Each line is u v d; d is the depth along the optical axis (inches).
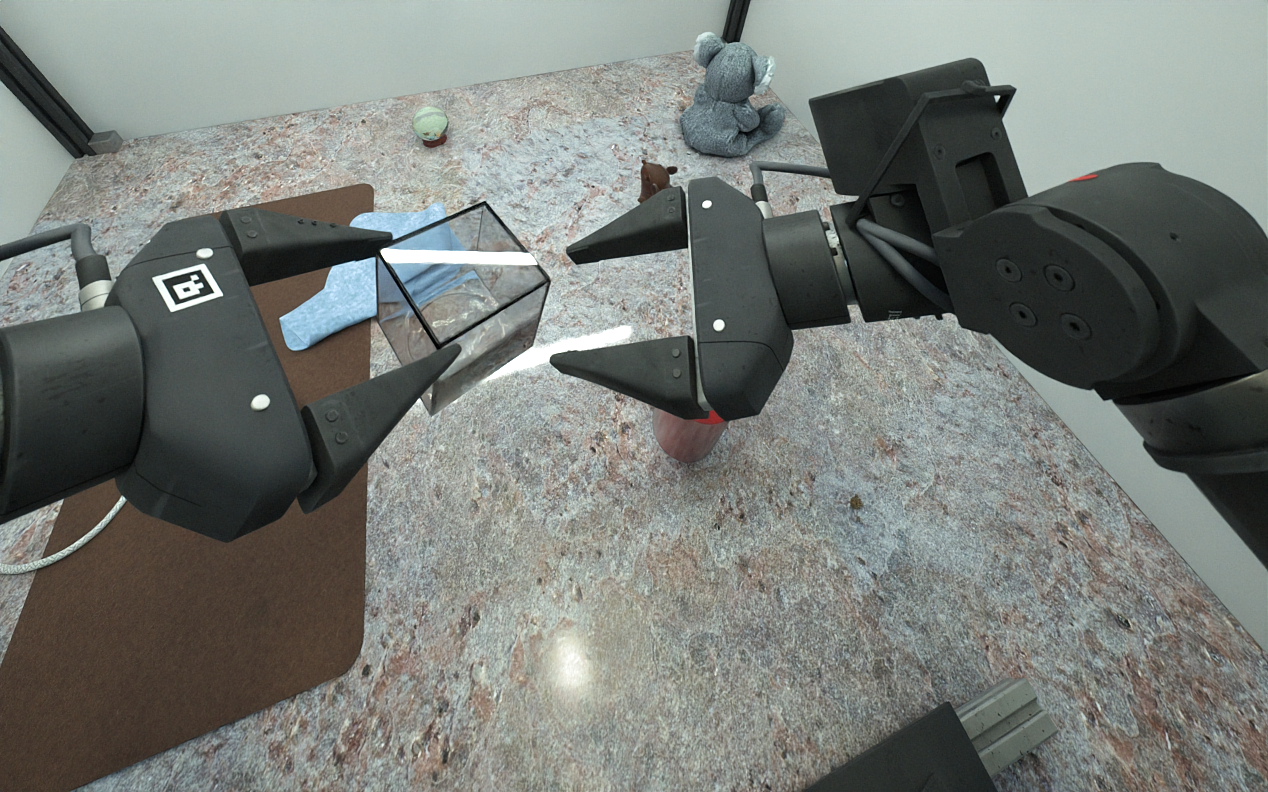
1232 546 18.45
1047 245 6.41
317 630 17.40
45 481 5.95
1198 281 5.82
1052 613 18.62
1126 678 17.48
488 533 19.63
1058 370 6.60
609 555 19.30
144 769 15.20
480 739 15.89
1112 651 17.95
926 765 15.01
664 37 43.11
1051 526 20.56
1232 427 5.42
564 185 32.82
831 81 34.37
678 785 15.40
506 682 16.80
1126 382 6.52
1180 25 17.39
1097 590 19.15
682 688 16.87
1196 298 5.75
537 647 17.43
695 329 10.46
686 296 27.39
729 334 9.42
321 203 30.75
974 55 24.53
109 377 6.46
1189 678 17.54
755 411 9.37
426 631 17.60
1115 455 21.63
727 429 22.68
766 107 35.94
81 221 29.27
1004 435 22.98
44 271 26.88
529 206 31.44
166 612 17.56
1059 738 16.41
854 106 9.43
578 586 18.62
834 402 23.72
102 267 8.23
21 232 28.07
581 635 17.69
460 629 17.67
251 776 15.19
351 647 17.14
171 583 18.11
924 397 24.05
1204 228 6.19
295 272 10.66
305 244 10.38
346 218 30.02
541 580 18.70
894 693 16.99
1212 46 16.74
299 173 32.62
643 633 17.79
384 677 16.77
